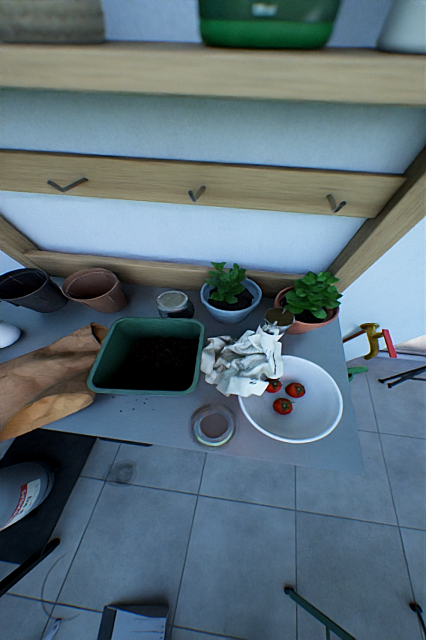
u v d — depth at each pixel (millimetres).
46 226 426
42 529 750
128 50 112
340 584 752
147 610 701
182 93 122
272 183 262
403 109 207
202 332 330
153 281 488
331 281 308
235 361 352
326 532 828
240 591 739
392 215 263
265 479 922
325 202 277
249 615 709
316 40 123
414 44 118
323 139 237
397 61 102
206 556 786
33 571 759
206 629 691
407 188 236
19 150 272
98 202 355
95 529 824
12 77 125
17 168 285
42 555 724
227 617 706
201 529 828
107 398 358
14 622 694
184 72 114
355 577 762
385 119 215
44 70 120
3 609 709
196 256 457
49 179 294
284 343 425
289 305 362
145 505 867
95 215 383
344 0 157
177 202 304
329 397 329
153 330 383
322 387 345
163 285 500
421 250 367
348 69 106
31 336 426
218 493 892
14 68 121
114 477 919
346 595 737
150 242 433
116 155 280
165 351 384
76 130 259
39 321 447
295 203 283
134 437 325
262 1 110
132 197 305
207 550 795
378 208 275
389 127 221
